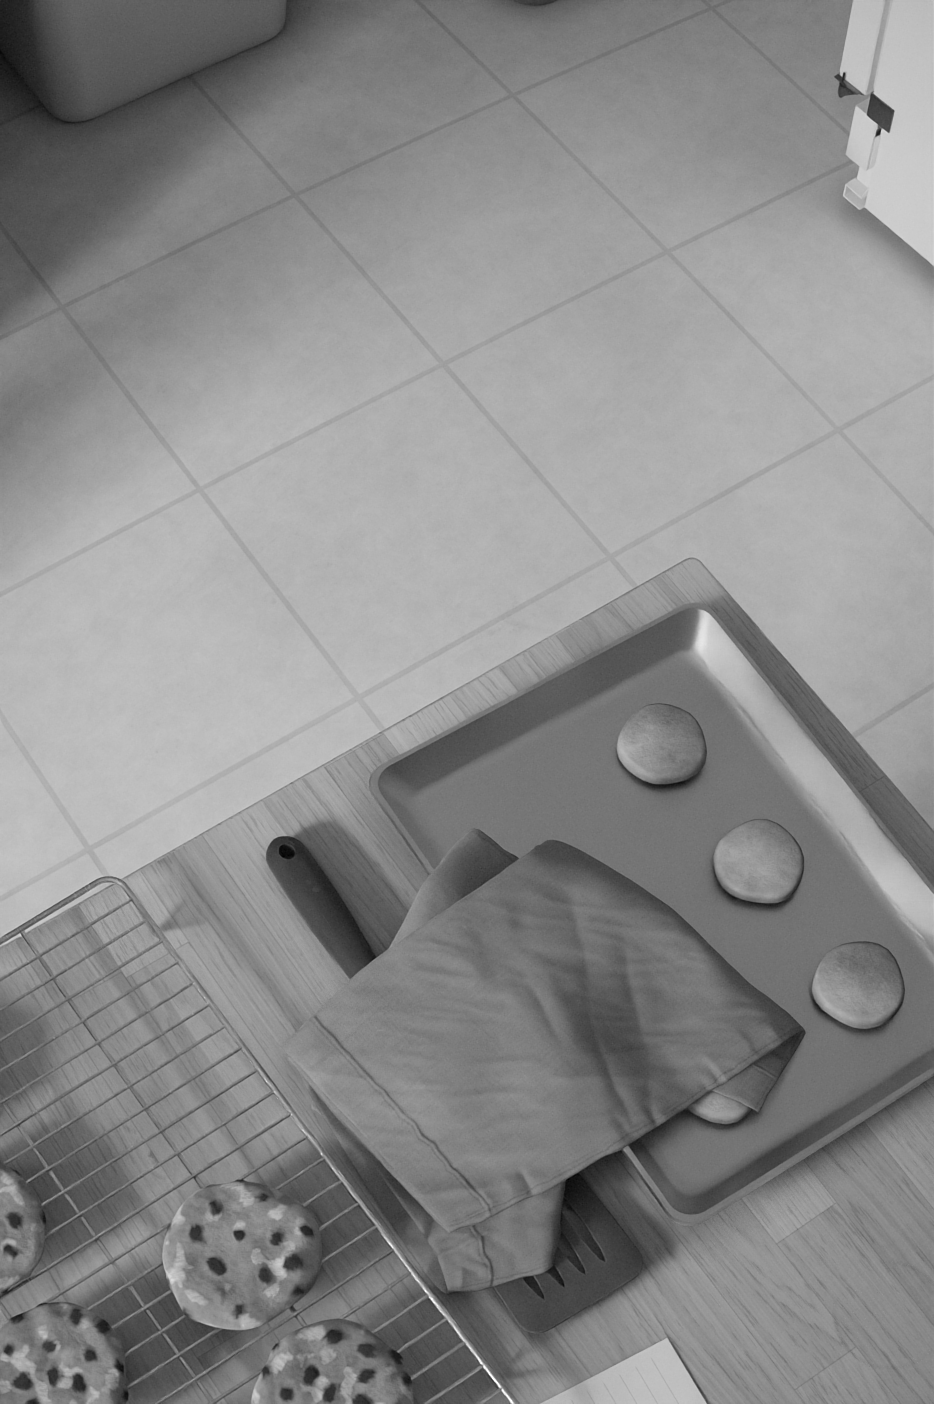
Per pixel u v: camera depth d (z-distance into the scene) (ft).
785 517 7.817
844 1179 4.058
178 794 7.231
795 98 8.875
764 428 8.012
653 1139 4.092
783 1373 3.870
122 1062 4.155
